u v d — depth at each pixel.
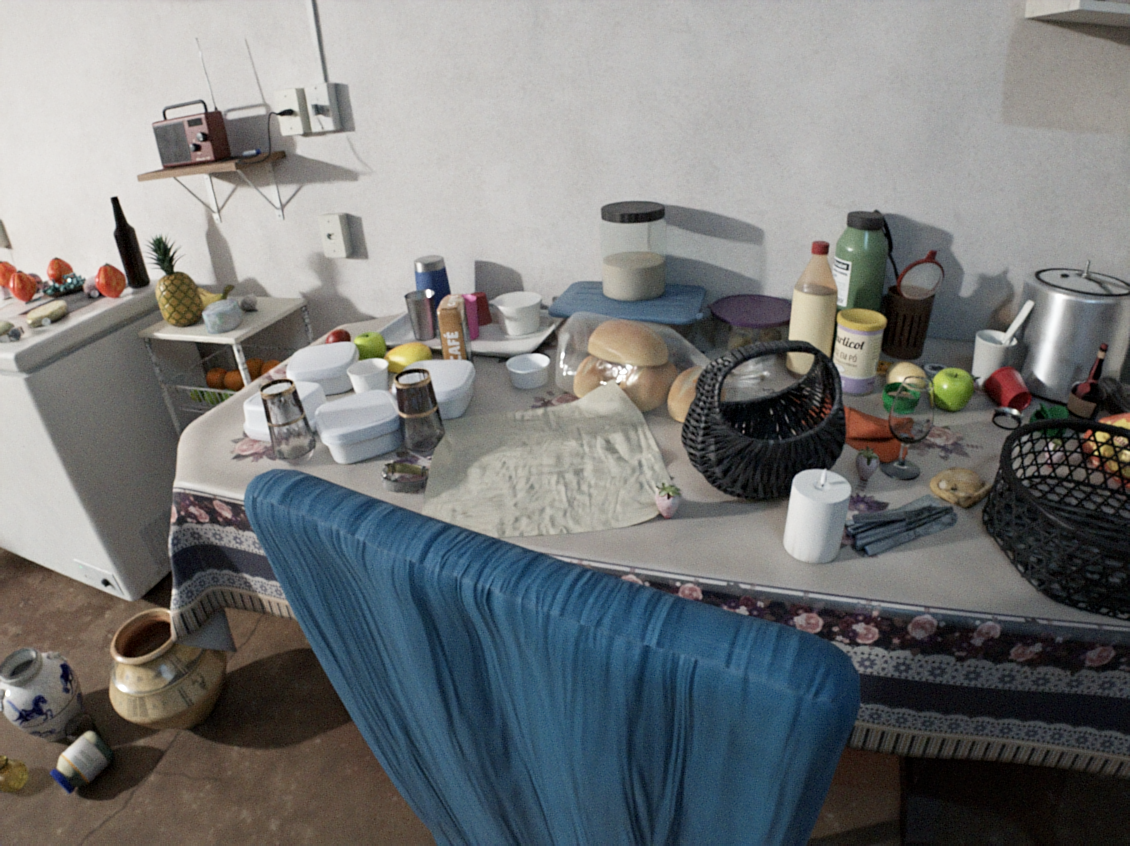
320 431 1.082
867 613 0.729
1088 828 1.107
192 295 1.681
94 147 1.903
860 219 1.222
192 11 1.559
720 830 0.442
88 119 1.854
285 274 1.895
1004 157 1.160
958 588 0.747
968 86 1.123
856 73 1.185
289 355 2.051
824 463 0.951
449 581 0.419
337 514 0.470
